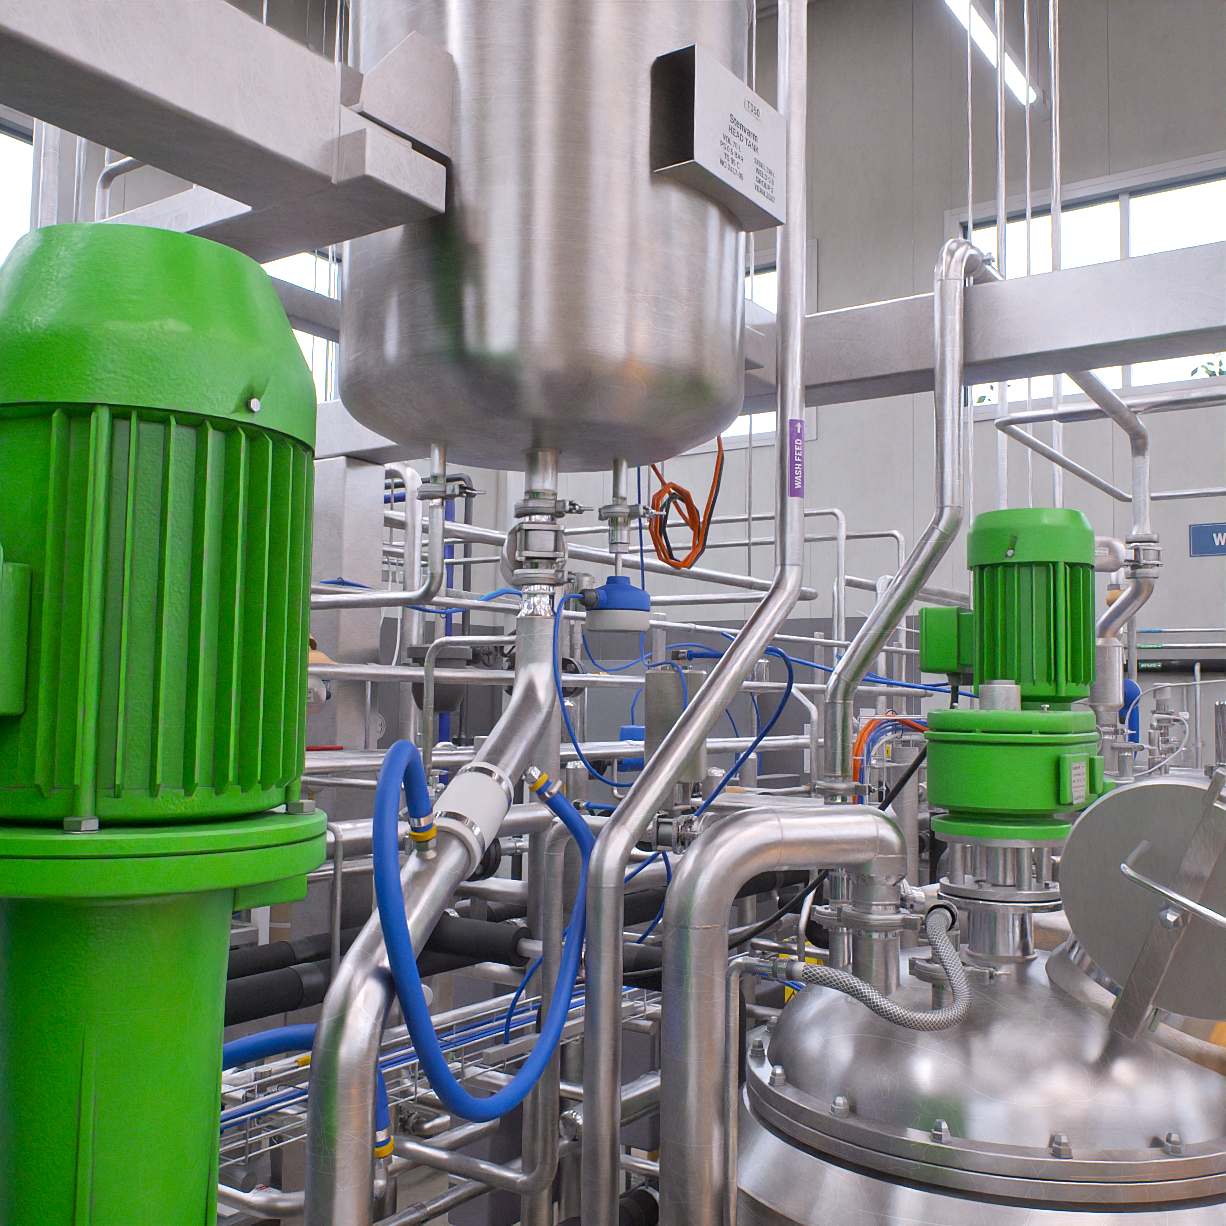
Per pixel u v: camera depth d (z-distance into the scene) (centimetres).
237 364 72.4
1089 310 170.3
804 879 351.2
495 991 307.7
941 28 743.0
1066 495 683.0
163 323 70.1
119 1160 70.9
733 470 804.9
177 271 72.3
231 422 72.5
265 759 75.0
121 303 69.8
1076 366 178.9
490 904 269.6
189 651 70.9
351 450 252.4
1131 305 167.2
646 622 154.5
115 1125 70.8
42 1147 70.4
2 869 65.2
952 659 159.8
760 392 196.9
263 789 74.9
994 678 155.0
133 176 674.7
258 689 73.3
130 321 69.4
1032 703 153.4
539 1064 126.0
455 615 878.0
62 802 68.0
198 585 70.7
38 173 394.3
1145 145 671.4
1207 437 644.0
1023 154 709.4
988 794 139.5
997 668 154.8
